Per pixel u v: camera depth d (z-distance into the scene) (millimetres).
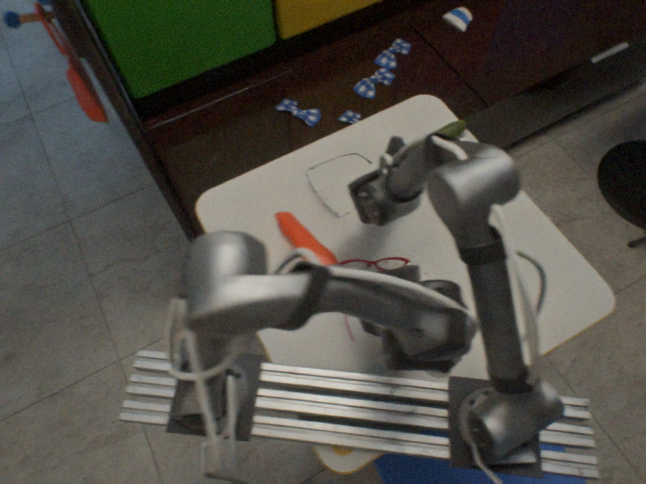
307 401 802
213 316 375
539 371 1566
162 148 1486
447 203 496
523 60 1607
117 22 1218
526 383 614
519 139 1974
